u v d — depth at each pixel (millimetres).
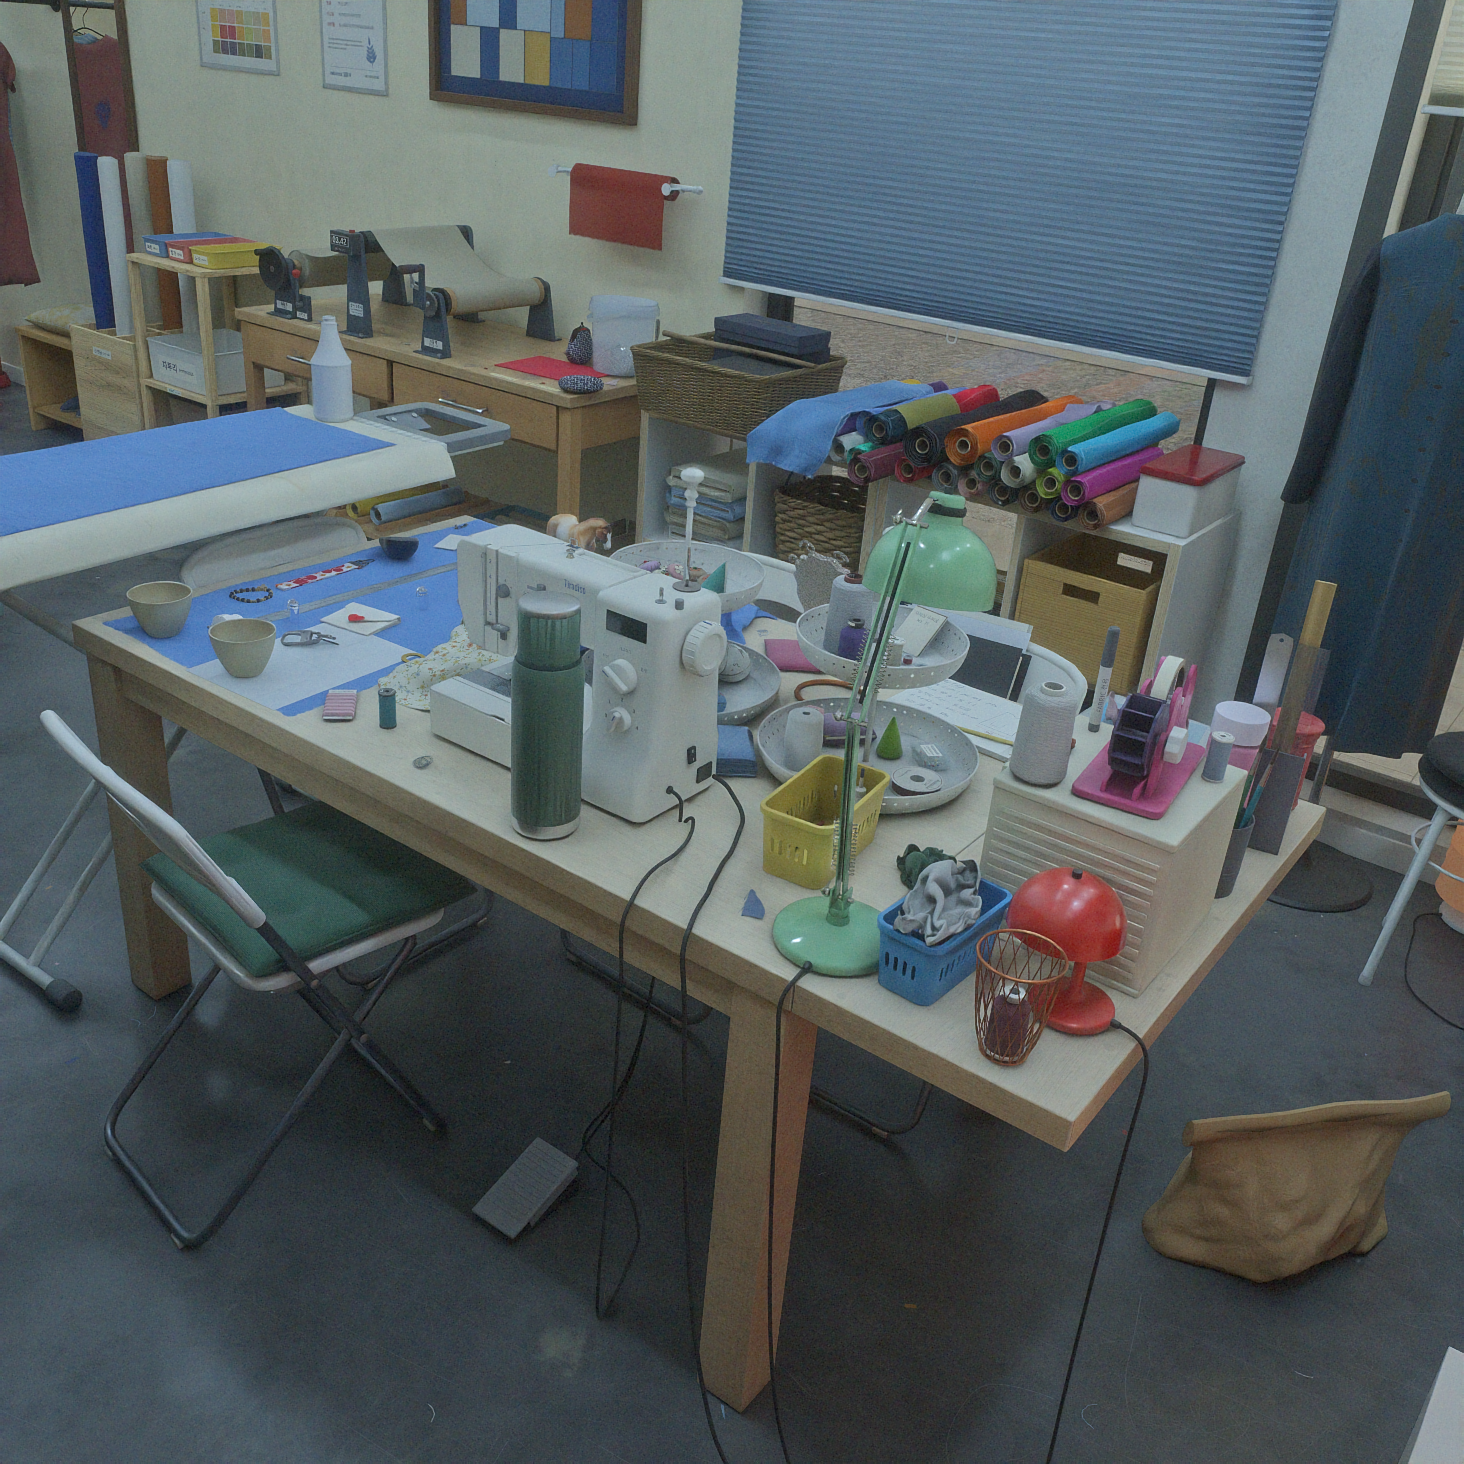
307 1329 1997
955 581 1527
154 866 2156
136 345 5166
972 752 2065
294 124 4910
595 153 4171
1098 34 3187
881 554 1561
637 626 1778
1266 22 2972
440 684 2032
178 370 5091
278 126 4963
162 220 5305
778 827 1742
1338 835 3462
